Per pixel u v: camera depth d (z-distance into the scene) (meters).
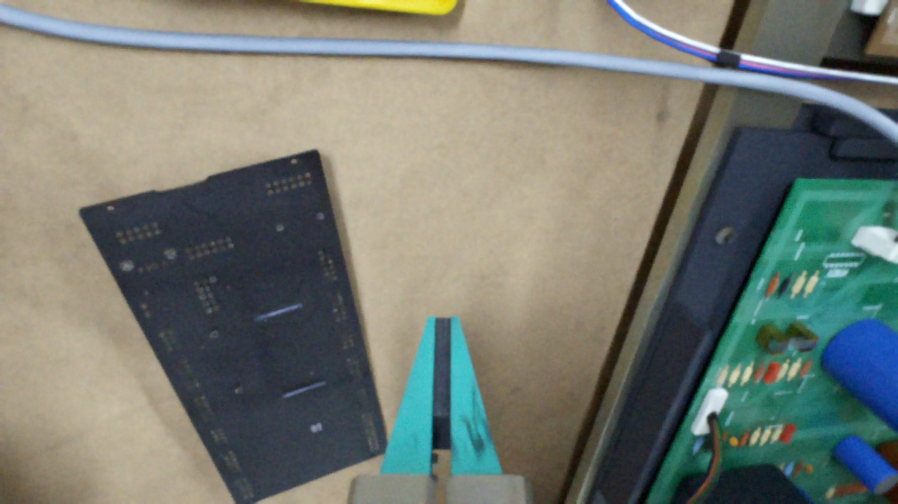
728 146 0.212
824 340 0.270
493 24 0.204
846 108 0.199
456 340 0.149
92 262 0.208
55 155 0.187
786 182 0.224
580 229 0.259
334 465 0.287
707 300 0.245
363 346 0.251
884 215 0.238
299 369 0.245
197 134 0.196
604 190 0.252
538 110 0.224
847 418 0.311
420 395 0.134
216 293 0.212
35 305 0.210
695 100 0.241
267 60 0.190
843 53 0.214
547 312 0.278
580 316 0.285
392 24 0.195
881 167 0.233
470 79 0.211
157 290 0.203
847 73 0.207
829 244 0.238
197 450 0.264
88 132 0.187
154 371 0.237
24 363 0.220
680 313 0.236
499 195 0.239
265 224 0.204
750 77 0.195
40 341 0.218
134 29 0.173
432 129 0.217
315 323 0.235
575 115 0.230
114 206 0.183
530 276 0.264
